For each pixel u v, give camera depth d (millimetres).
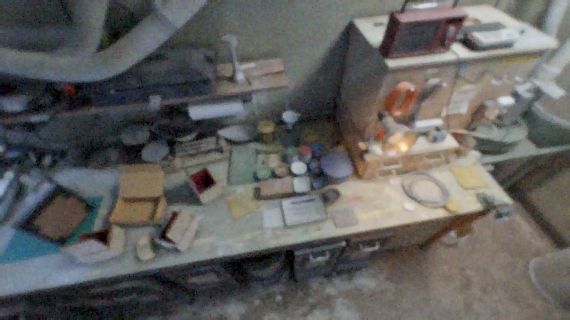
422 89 972
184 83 996
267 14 1078
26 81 1134
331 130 1596
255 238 1163
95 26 851
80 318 1501
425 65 934
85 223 1236
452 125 1279
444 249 1981
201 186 1349
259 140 1559
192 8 769
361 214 1224
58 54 901
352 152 1429
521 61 1000
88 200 1319
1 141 1375
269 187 1269
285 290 1830
